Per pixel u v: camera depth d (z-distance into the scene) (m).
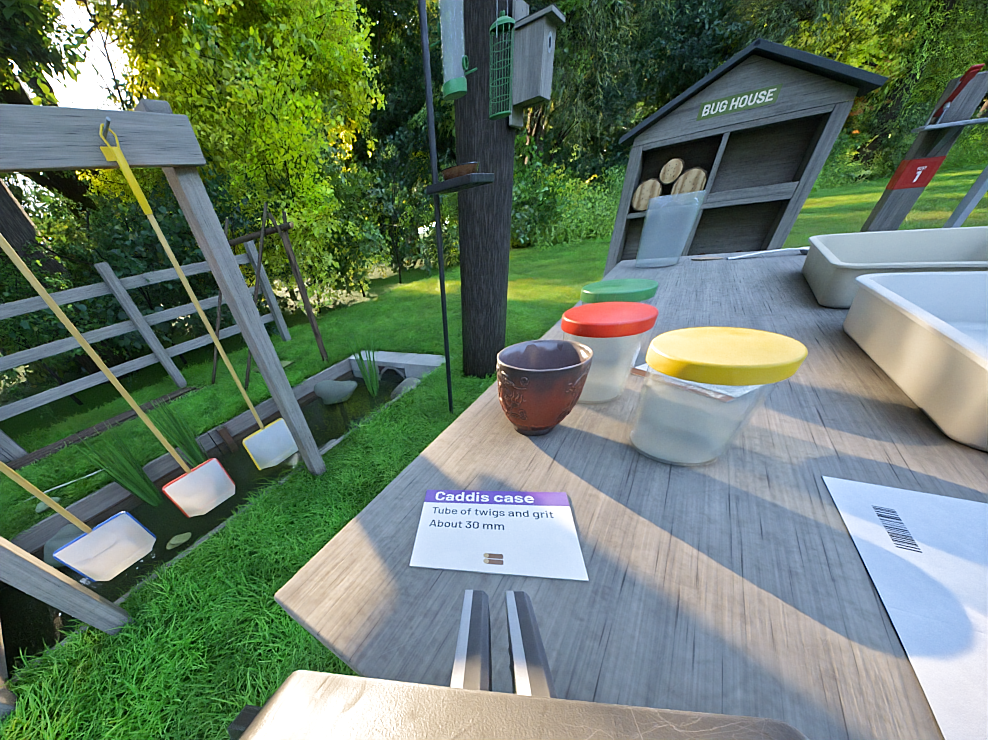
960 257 0.444
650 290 0.316
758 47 0.895
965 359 0.193
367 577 0.191
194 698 0.829
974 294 0.290
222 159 5.490
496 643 0.150
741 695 0.120
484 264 1.735
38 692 0.922
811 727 0.109
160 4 4.405
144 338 2.940
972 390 0.185
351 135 5.969
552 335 0.478
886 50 9.246
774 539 0.167
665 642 0.139
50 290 2.896
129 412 2.897
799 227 4.732
